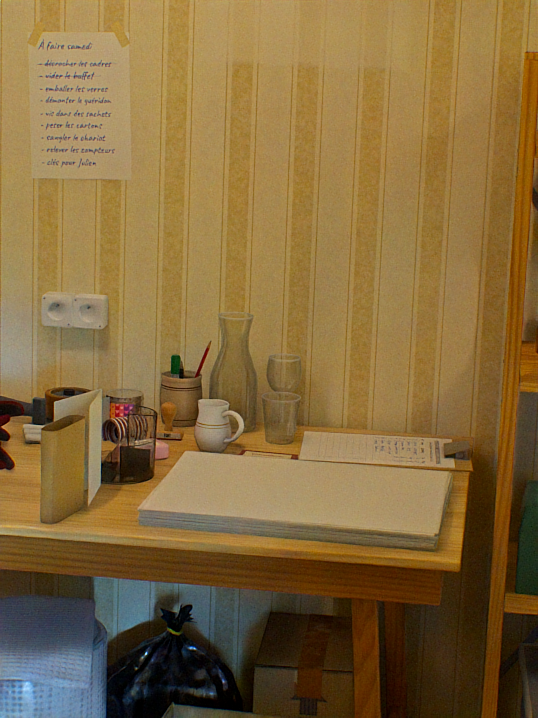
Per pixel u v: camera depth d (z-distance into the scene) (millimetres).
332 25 3480
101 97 3574
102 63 3559
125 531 2909
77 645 3103
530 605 3242
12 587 3830
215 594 3766
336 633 3614
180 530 2925
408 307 3577
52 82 3582
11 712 3066
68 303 3635
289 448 3453
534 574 3284
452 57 3460
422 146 3505
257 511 2942
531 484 3410
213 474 3148
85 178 3614
